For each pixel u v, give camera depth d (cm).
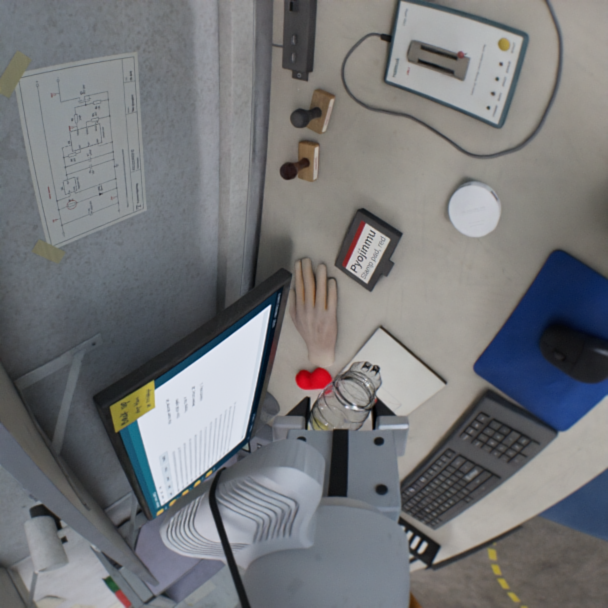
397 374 53.8
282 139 57.8
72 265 47.5
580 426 28.0
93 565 106.9
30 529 41.5
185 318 69.5
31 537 40.6
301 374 73.7
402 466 59.1
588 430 26.8
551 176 27.5
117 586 87.0
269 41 53.4
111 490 83.7
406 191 43.8
